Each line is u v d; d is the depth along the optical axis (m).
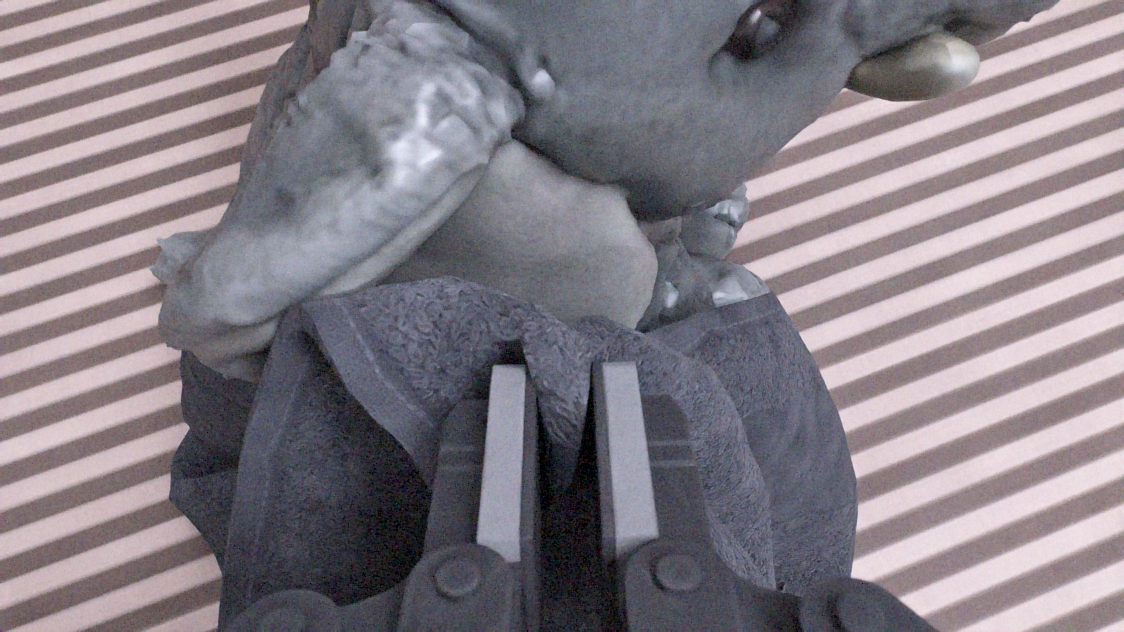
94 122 0.359
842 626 0.091
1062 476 0.311
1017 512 0.306
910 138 0.358
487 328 0.135
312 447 0.166
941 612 0.295
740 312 0.226
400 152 0.137
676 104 0.149
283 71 0.220
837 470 0.268
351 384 0.132
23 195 0.348
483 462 0.122
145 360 0.324
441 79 0.139
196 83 0.366
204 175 0.351
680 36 0.140
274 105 0.223
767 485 0.244
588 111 0.146
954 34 0.159
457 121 0.139
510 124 0.146
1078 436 0.316
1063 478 0.311
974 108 0.363
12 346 0.326
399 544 0.190
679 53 0.142
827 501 0.270
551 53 0.141
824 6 0.147
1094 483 0.310
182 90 0.365
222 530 0.271
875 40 0.154
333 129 0.139
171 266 0.310
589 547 0.149
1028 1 0.148
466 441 0.125
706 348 0.213
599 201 0.168
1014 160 0.354
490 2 0.138
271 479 0.168
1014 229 0.344
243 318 0.146
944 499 0.308
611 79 0.143
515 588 0.104
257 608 0.096
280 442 0.163
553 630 0.162
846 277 0.337
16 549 0.301
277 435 0.162
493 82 0.144
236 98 0.364
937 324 0.330
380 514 0.181
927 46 0.154
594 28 0.137
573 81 0.143
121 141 0.356
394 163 0.137
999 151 0.356
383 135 0.137
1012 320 0.331
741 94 0.155
